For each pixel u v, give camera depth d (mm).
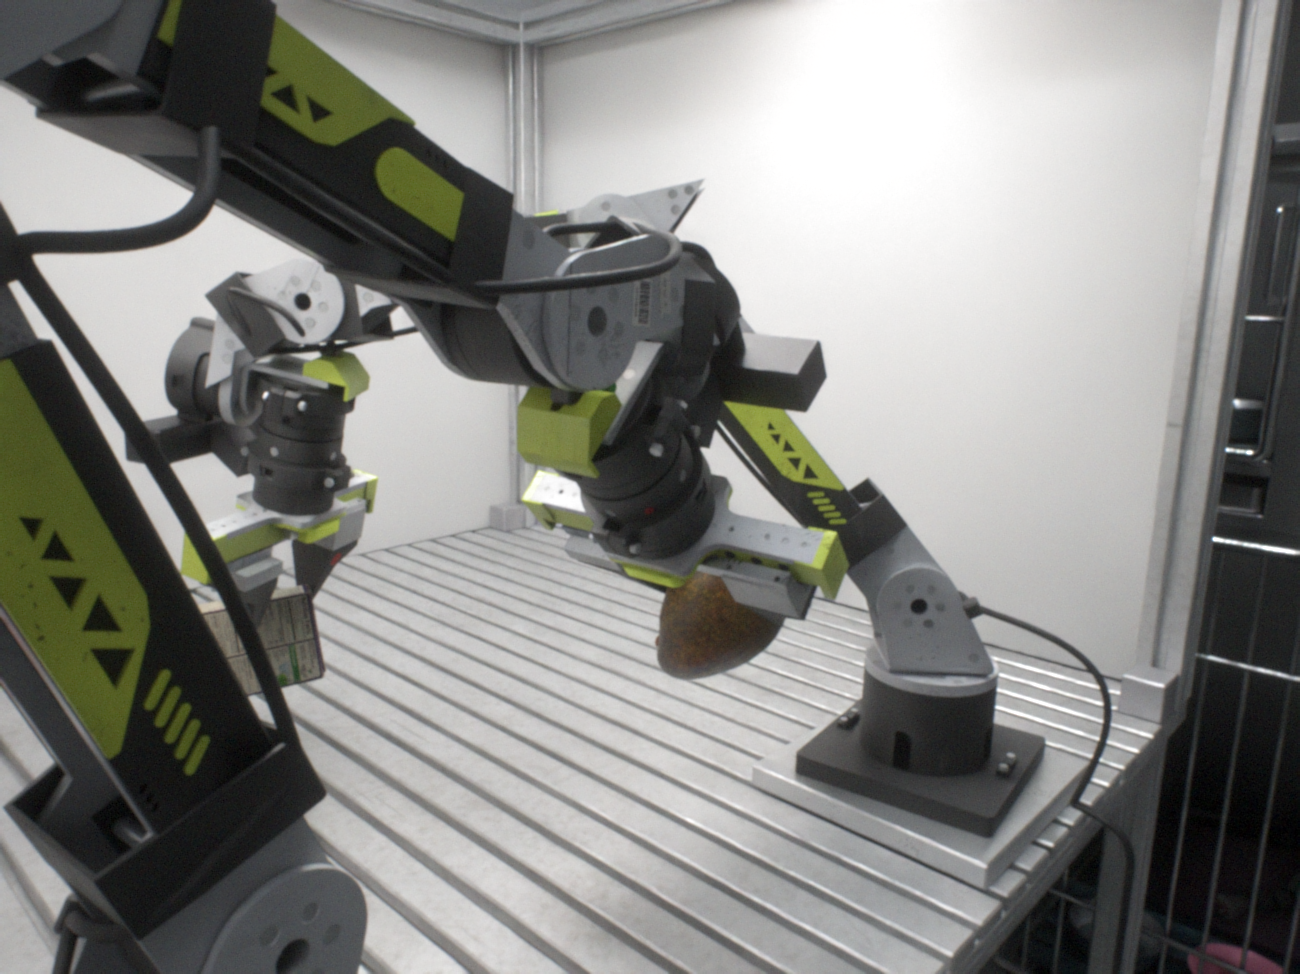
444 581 1170
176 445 652
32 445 214
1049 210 890
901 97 975
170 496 234
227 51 235
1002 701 852
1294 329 1029
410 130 287
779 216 1098
